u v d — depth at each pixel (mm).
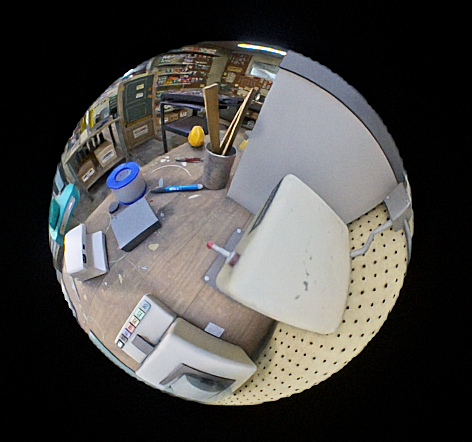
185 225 299
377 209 127
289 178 129
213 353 117
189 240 285
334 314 64
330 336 90
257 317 239
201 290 241
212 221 324
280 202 103
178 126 950
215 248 125
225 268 112
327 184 179
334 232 109
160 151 1626
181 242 277
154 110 1240
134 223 227
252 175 269
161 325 153
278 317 63
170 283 229
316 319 61
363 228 157
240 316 233
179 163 391
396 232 62
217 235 310
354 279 126
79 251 108
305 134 142
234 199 370
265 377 96
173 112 2046
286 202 104
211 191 369
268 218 95
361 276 114
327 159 148
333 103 71
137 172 238
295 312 62
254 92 170
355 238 171
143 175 329
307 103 99
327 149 136
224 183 369
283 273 72
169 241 270
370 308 58
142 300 164
